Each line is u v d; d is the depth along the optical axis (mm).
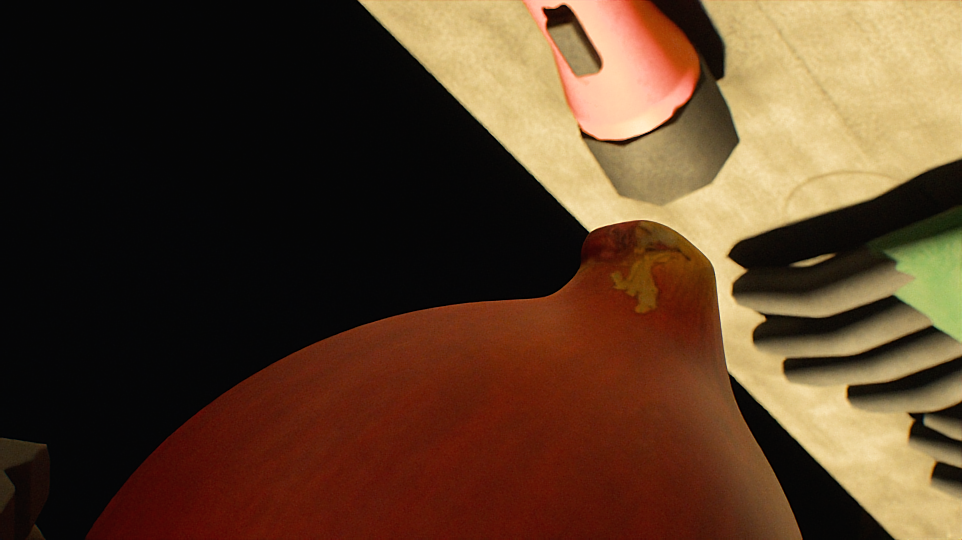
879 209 598
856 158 576
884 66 532
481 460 120
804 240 625
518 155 621
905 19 511
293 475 121
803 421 747
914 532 819
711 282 151
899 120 553
